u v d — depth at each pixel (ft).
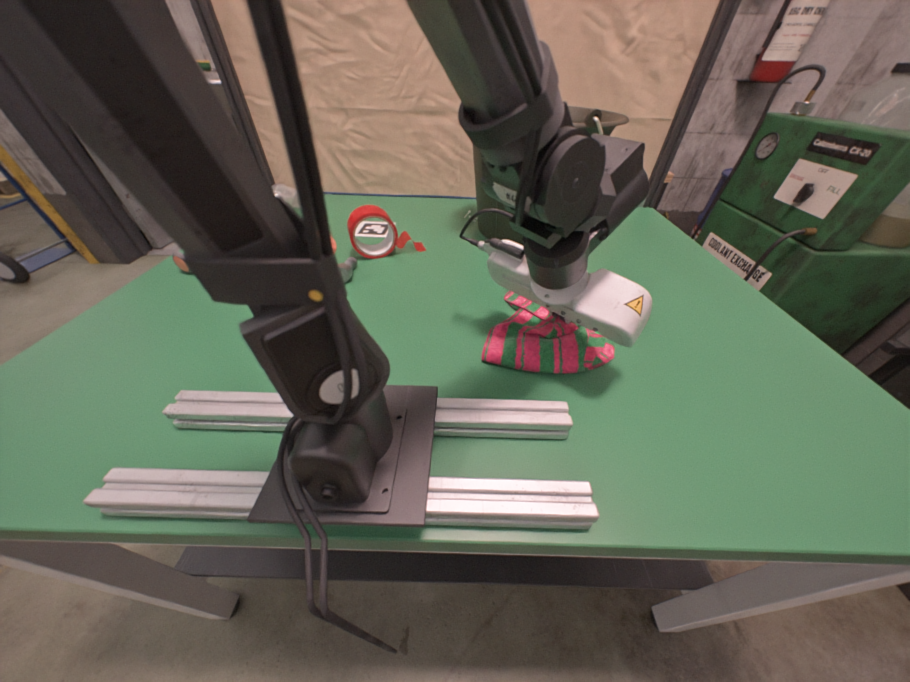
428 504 0.832
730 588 1.808
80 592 2.558
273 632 2.409
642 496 0.958
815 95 4.598
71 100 0.286
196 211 0.375
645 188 0.878
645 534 0.880
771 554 0.879
